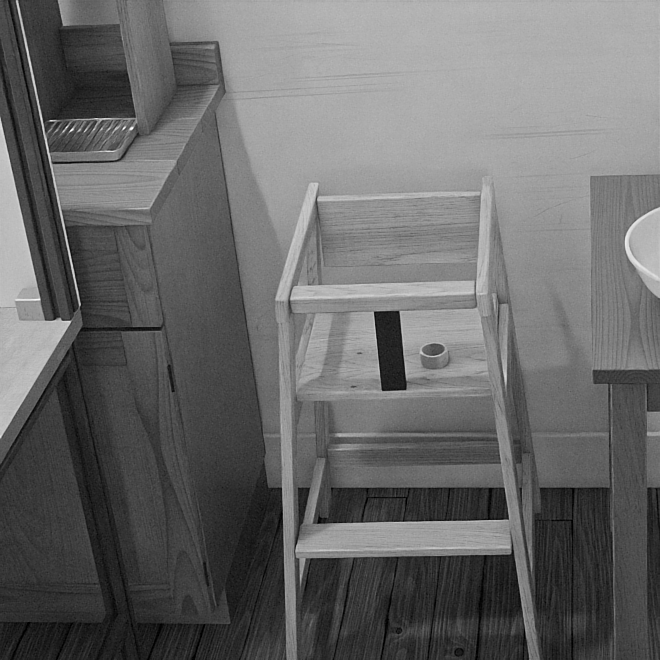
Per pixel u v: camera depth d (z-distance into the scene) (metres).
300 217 2.443
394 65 2.563
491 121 2.597
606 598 2.650
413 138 2.625
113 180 2.246
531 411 2.876
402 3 2.509
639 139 2.589
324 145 2.646
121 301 2.261
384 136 2.628
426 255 2.557
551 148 2.611
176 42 2.572
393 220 2.528
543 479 2.933
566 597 2.659
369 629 2.618
